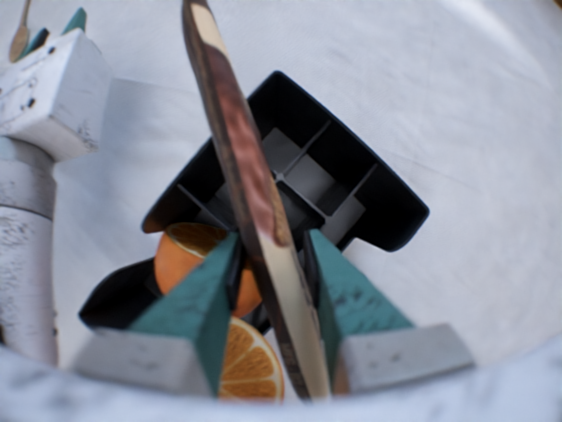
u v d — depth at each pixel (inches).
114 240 10.55
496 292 11.02
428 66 10.67
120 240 10.56
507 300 11.06
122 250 10.57
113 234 10.54
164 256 6.95
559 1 11.16
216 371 2.11
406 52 10.63
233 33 10.45
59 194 10.43
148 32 10.35
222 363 2.34
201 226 9.42
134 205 10.54
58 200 10.44
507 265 11.01
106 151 10.45
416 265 10.86
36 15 10.05
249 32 10.46
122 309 8.26
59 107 4.41
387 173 6.75
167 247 6.97
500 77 10.77
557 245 11.11
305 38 10.52
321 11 10.50
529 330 11.19
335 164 9.18
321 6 10.50
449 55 10.68
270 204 3.07
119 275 7.44
